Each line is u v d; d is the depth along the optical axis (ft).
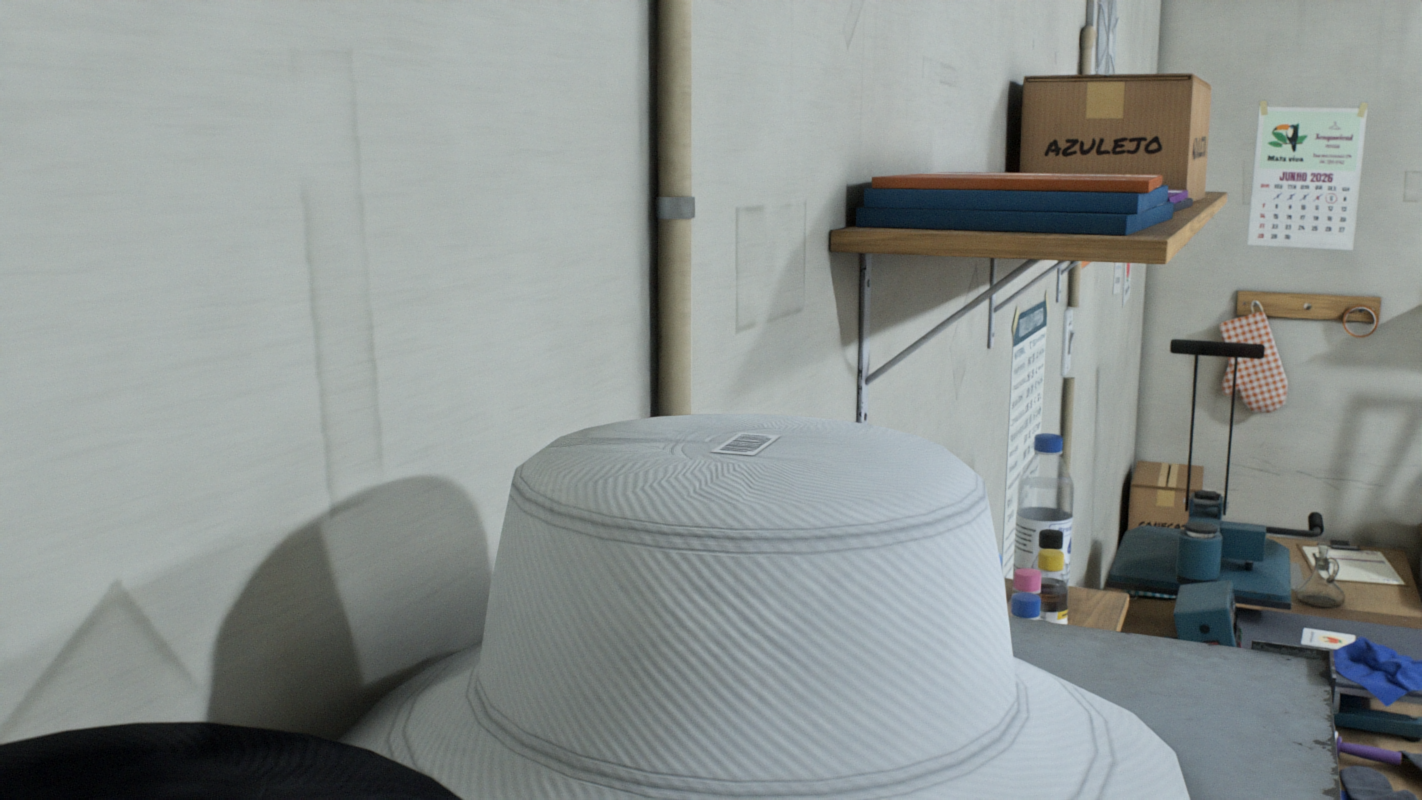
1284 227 11.989
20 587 1.233
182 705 1.439
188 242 1.399
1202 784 1.538
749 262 2.922
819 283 3.388
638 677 1.298
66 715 1.293
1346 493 12.157
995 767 1.360
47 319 1.240
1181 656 1.935
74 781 0.789
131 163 1.319
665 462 1.447
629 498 1.338
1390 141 11.519
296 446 1.584
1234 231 12.175
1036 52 6.111
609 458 1.477
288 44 1.516
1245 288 12.220
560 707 1.349
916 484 1.383
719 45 2.676
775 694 1.274
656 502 1.324
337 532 1.668
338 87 1.604
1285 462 12.332
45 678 1.267
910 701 1.310
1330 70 11.618
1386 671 8.080
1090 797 1.367
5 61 1.174
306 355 1.589
